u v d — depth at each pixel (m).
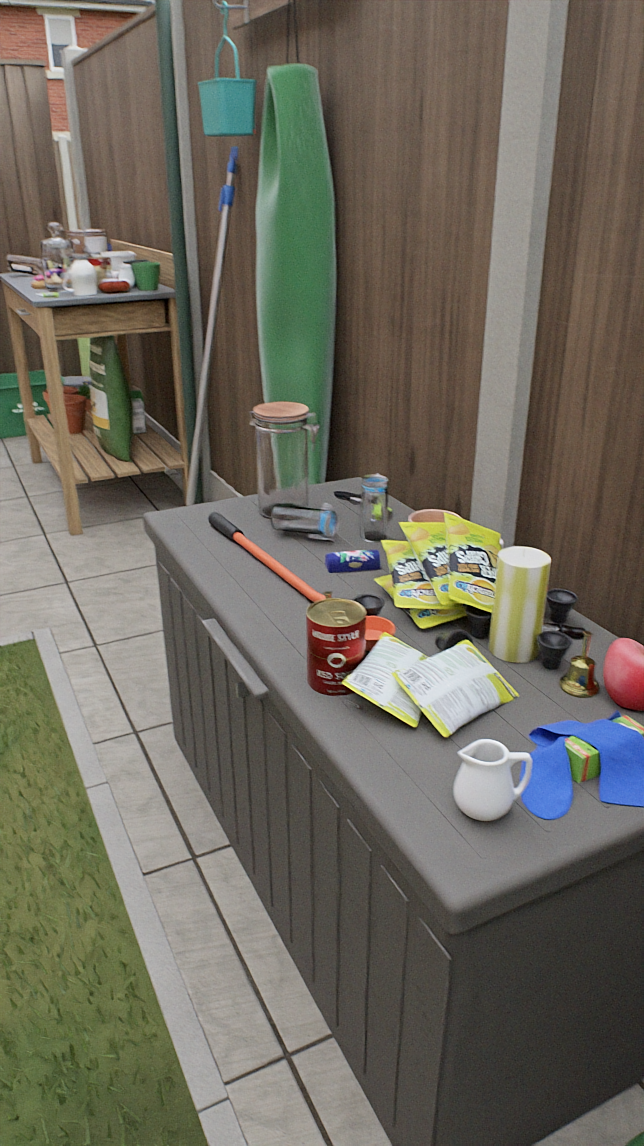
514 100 1.304
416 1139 1.021
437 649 1.218
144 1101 1.180
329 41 1.849
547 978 0.943
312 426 1.609
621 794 0.923
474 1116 1.002
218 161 2.589
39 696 2.125
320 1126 1.150
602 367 1.307
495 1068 0.975
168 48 2.393
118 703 2.099
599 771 0.955
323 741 1.025
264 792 1.334
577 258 1.294
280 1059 1.242
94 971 1.380
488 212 1.473
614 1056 1.116
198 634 1.539
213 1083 1.205
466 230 1.546
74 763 1.880
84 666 2.258
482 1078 0.971
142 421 3.533
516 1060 0.991
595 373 1.321
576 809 0.906
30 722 2.023
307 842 1.182
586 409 1.354
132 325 2.927
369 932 1.036
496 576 1.165
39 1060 1.236
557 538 1.478
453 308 1.627
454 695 1.038
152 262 2.955
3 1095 1.165
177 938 1.442
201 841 1.659
